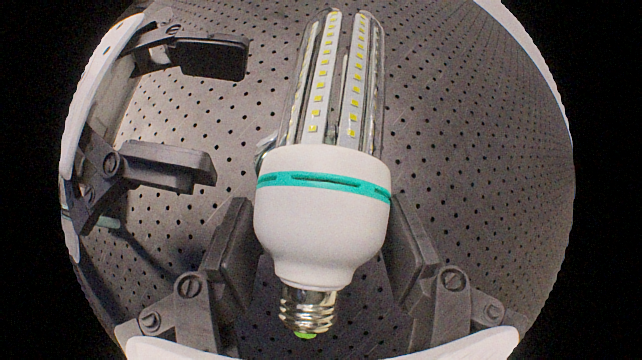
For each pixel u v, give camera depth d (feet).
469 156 0.840
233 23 0.993
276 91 0.890
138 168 0.232
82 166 0.247
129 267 0.732
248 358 0.674
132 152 0.210
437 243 0.769
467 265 0.748
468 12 1.103
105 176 0.196
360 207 0.245
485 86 0.926
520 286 0.706
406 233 0.240
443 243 0.769
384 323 0.710
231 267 0.218
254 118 0.865
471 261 0.751
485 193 0.807
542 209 0.787
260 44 0.949
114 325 0.633
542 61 0.851
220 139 0.848
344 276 0.271
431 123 0.867
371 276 0.749
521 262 0.735
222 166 0.826
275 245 0.254
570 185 0.817
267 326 0.708
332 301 0.271
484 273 0.737
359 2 1.032
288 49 0.940
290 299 0.268
